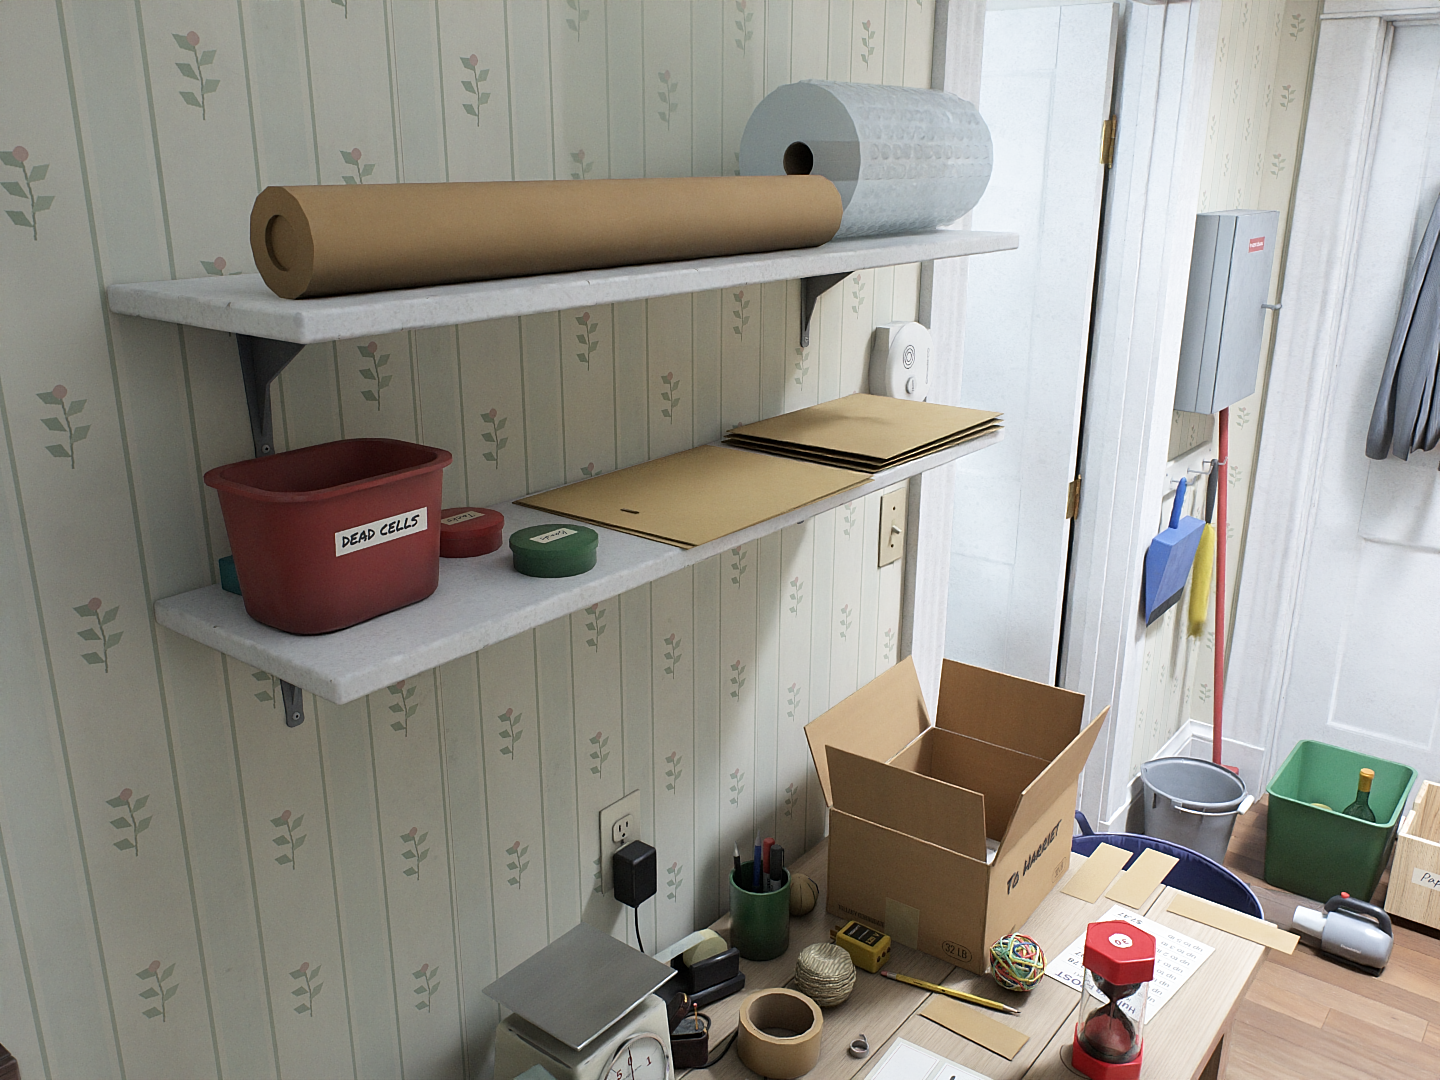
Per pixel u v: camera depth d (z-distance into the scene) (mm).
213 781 1012
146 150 870
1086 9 2513
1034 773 1747
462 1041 1317
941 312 1822
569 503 1184
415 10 1023
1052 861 1681
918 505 1882
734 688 1604
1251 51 2788
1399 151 2925
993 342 2837
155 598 941
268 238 789
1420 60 2855
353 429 1054
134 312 845
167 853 991
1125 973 1300
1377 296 3028
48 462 858
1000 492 2905
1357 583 3228
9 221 808
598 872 1449
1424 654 3168
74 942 943
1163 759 3179
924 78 1686
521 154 1144
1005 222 2748
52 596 878
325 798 1107
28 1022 926
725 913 1695
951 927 1533
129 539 915
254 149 934
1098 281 2687
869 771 1520
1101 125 2549
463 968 1296
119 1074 995
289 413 1002
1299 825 2941
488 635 898
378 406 1071
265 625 888
